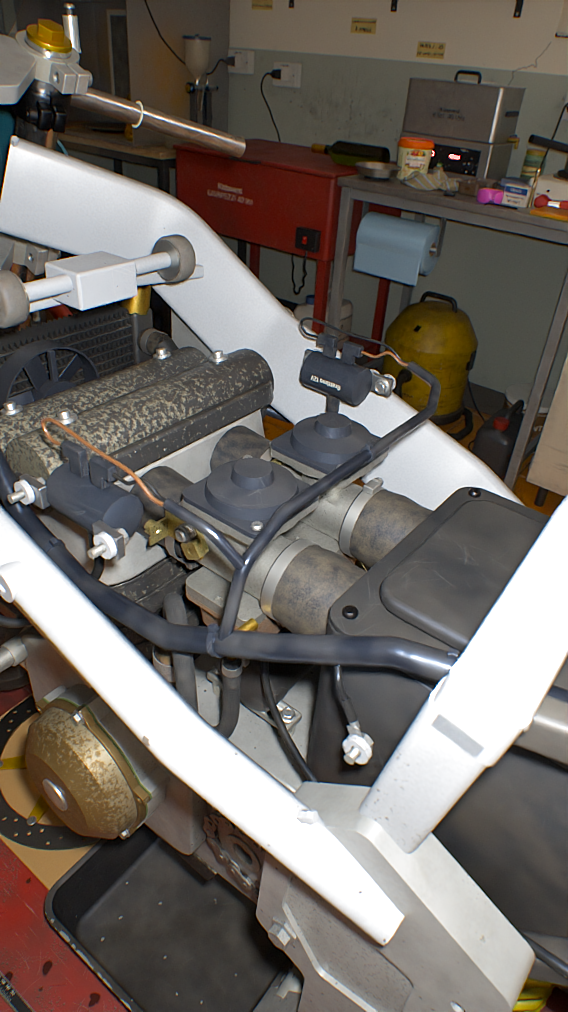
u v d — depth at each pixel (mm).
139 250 667
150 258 566
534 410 1991
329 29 2460
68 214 629
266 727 563
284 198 2245
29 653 690
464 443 2506
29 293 486
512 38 2104
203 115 2667
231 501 427
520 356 2538
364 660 329
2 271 467
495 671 254
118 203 636
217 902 925
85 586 430
